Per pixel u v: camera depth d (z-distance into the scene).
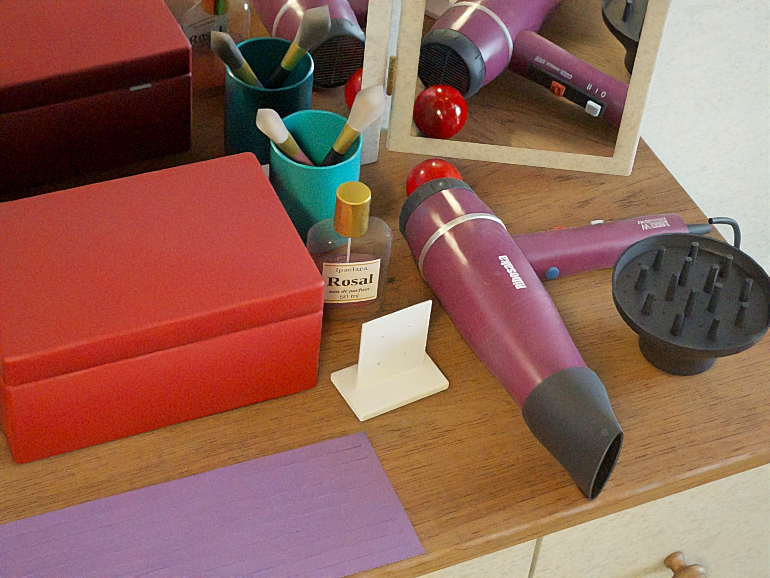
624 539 1.343
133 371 1.229
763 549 1.457
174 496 1.240
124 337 1.200
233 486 1.250
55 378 1.203
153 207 1.291
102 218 1.278
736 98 1.756
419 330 1.310
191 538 1.214
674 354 1.328
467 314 1.326
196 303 1.223
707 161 1.808
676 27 1.644
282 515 1.235
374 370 1.314
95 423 1.251
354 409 1.309
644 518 1.333
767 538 1.446
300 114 1.417
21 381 1.189
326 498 1.249
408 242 1.406
